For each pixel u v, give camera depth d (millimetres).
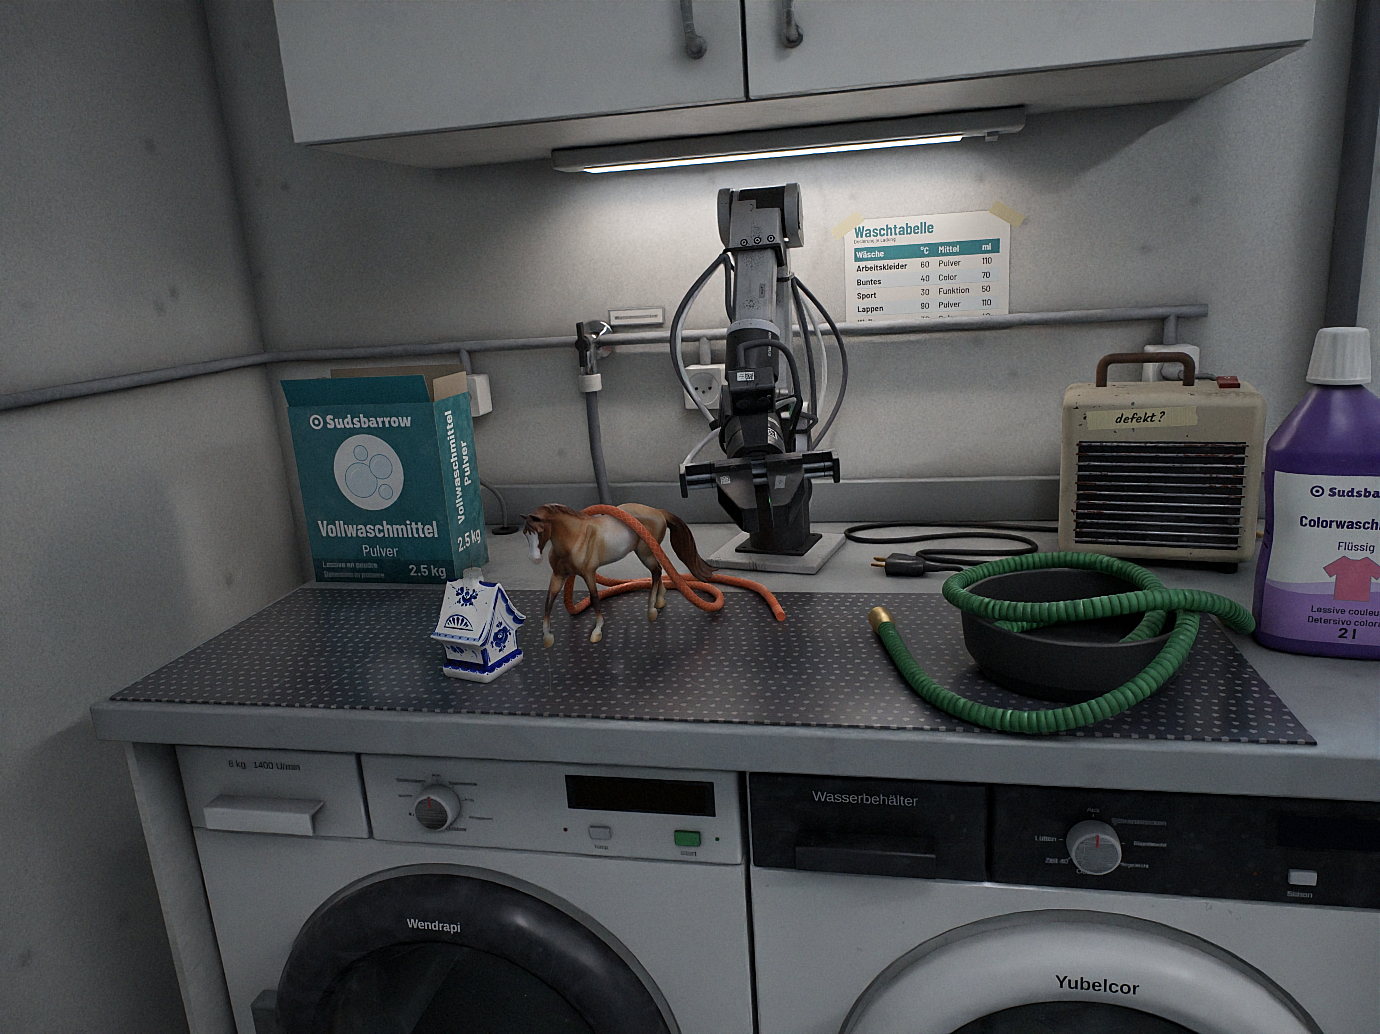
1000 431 1312
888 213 1270
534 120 1006
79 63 1171
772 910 911
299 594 1200
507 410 1450
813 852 852
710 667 904
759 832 887
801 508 1213
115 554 1218
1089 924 837
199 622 1363
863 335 1316
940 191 1250
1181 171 1189
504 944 926
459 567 1214
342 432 1190
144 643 1263
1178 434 1041
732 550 1234
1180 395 1037
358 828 980
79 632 1163
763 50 936
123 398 1233
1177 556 1074
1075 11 875
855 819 864
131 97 1250
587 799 915
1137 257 1223
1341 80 1131
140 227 1263
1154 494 1062
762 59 938
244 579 1457
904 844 847
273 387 1520
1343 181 1126
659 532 1007
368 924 956
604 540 967
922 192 1255
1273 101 1150
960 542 1243
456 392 1206
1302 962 817
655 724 806
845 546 1258
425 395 1147
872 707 804
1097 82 989
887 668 877
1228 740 718
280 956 1053
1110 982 807
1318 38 1125
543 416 1441
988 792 868
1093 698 775
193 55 1361
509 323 1414
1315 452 807
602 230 1352
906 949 892
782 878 899
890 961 899
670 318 1364
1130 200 1208
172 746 1012
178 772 1020
